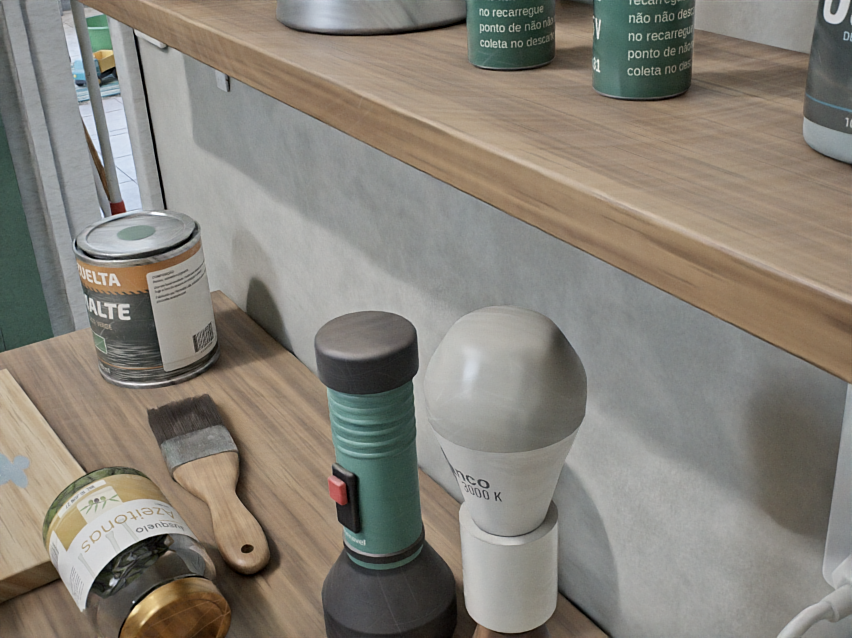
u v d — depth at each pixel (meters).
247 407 0.898
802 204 0.277
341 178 0.795
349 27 0.469
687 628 0.585
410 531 0.616
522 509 0.408
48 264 2.056
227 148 0.982
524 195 0.322
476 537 0.419
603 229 0.294
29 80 1.907
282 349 0.984
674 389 0.536
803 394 0.463
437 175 0.362
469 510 0.425
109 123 4.689
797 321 0.244
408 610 0.620
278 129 0.869
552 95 0.375
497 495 0.401
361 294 0.823
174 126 1.095
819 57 0.297
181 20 0.531
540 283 0.611
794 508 0.488
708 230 0.266
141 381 0.931
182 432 0.842
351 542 0.620
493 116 0.358
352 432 0.579
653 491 0.575
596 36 0.365
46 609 0.693
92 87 2.114
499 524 0.414
